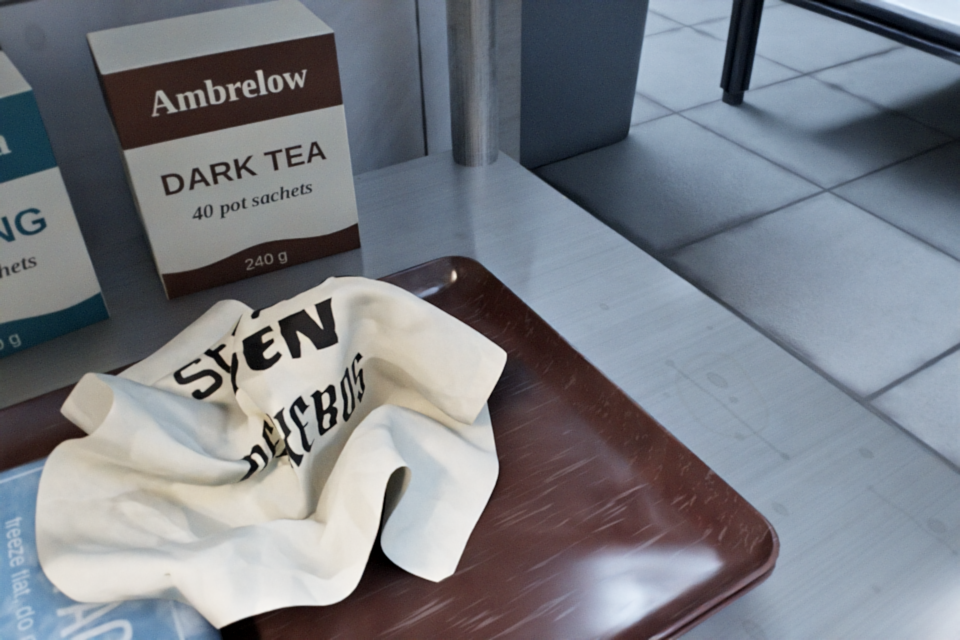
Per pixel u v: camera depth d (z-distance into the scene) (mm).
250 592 278
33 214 457
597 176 1161
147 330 507
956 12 1017
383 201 629
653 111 1332
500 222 603
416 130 726
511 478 397
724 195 1115
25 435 416
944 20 996
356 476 315
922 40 1031
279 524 318
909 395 803
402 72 690
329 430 376
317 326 359
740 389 460
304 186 531
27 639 297
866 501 397
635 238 1033
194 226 511
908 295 933
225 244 527
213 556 284
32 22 527
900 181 1143
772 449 424
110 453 316
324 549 319
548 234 590
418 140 733
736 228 1049
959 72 1465
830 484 405
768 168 1175
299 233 548
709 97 1374
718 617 349
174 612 306
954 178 1150
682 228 1050
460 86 633
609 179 1154
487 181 653
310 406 361
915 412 785
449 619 339
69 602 309
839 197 1109
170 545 299
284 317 363
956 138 1251
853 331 883
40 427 420
